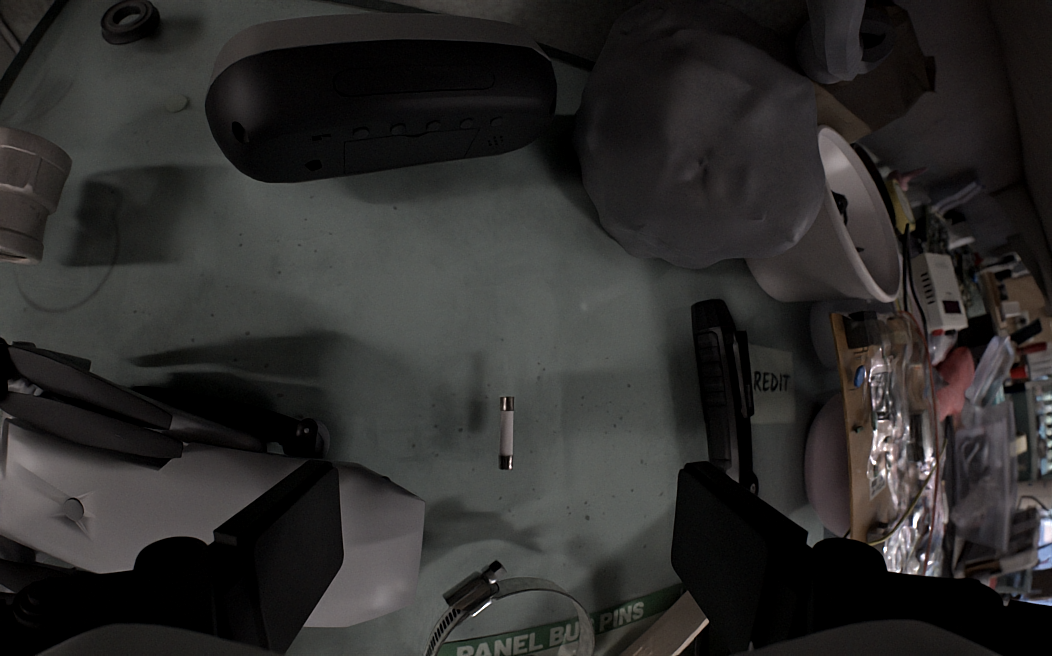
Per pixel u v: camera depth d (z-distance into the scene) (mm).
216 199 153
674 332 226
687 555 73
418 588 134
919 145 323
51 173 99
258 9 189
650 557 174
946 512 293
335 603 83
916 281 321
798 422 252
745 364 188
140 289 129
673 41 143
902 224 306
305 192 170
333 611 82
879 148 342
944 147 317
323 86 110
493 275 192
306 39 109
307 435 107
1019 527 285
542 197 219
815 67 114
